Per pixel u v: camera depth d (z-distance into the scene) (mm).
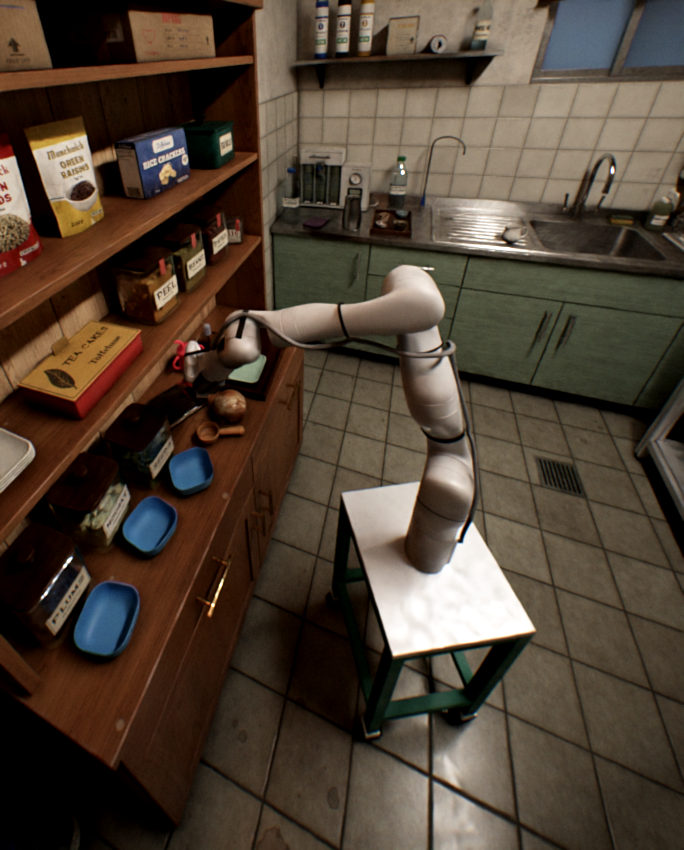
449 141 2115
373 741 1084
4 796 919
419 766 1043
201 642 926
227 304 1583
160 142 879
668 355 1722
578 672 1180
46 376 725
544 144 1965
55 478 619
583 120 1864
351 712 1134
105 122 901
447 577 879
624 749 1049
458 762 1045
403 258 1965
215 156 1051
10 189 578
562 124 1901
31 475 611
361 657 1087
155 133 898
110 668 660
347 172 2194
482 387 2168
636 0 1673
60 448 651
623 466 1732
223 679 1126
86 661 669
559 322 1829
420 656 792
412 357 659
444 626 805
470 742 1074
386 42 2015
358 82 2150
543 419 1966
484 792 1001
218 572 948
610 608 1308
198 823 983
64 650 683
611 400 1913
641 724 1085
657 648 1217
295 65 2191
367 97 2162
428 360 688
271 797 1012
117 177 961
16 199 587
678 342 1683
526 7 1758
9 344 748
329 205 2328
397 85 2088
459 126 2064
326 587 1401
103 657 672
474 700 996
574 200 2030
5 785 917
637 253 1821
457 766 1039
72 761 1082
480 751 1059
